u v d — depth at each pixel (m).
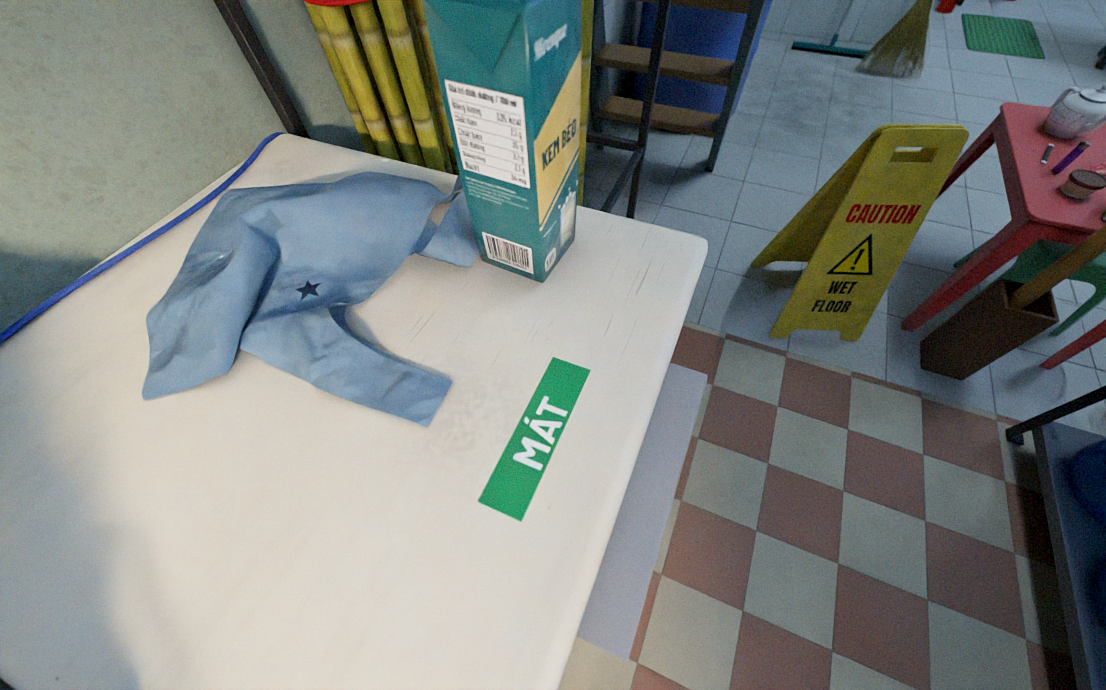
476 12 0.221
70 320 0.374
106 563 0.264
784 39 2.607
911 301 1.472
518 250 0.359
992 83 2.266
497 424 0.308
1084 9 2.745
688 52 1.791
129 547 0.269
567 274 0.387
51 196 0.433
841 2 2.382
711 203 1.791
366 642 0.237
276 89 0.578
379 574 0.256
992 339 1.148
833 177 1.133
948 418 1.231
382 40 0.555
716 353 1.377
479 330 0.355
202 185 0.556
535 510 0.274
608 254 0.400
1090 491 1.012
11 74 0.385
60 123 0.423
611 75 1.918
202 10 0.496
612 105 1.800
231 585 0.255
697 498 1.128
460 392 0.323
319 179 0.479
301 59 0.620
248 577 0.257
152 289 0.392
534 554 0.260
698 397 0.335
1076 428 1.099
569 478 0.285
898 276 1.536
